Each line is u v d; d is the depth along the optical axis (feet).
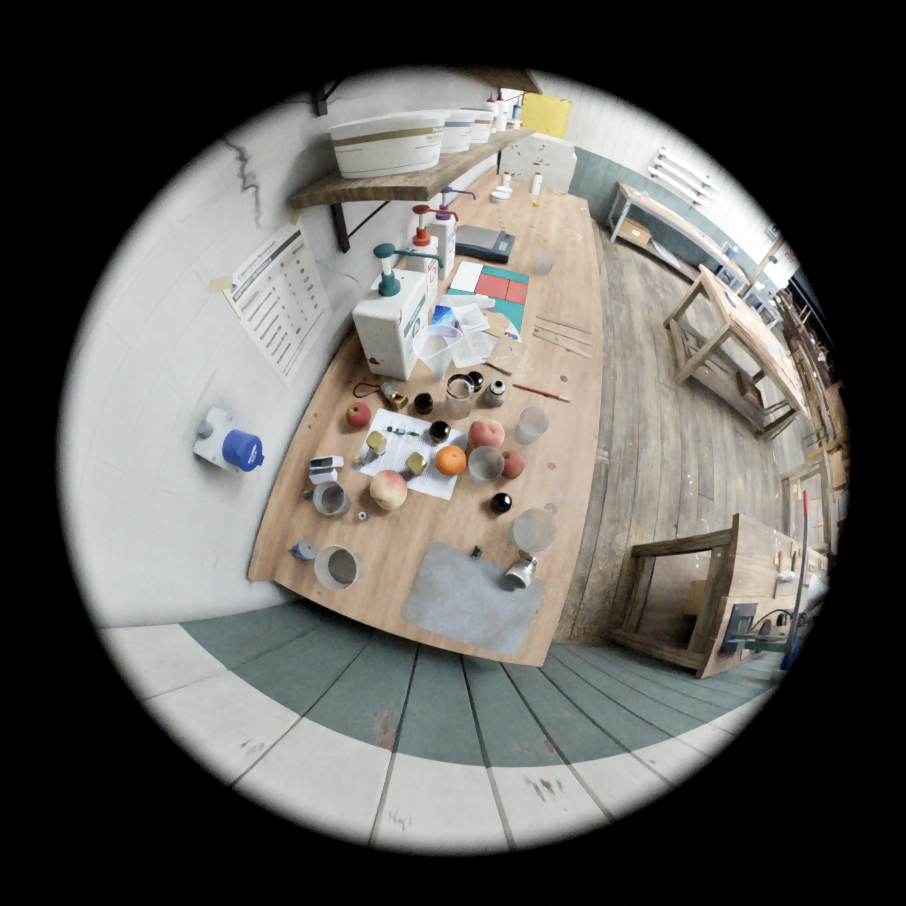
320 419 2.221
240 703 0.655
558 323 2.834
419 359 2.613
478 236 3.075
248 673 0.944
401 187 0.861
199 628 1.019
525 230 3.489
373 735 0.910
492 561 2.125
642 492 5.331
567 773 0.672
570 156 3.420
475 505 2.246
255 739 0.476
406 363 2.314
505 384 2.570
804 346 7.397
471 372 2.446
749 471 5.664
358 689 1.370
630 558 4.919
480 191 4.003
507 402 2.516
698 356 5.109
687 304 5.642
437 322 2.745
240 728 0.486
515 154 3.892
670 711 1.154
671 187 5.019
